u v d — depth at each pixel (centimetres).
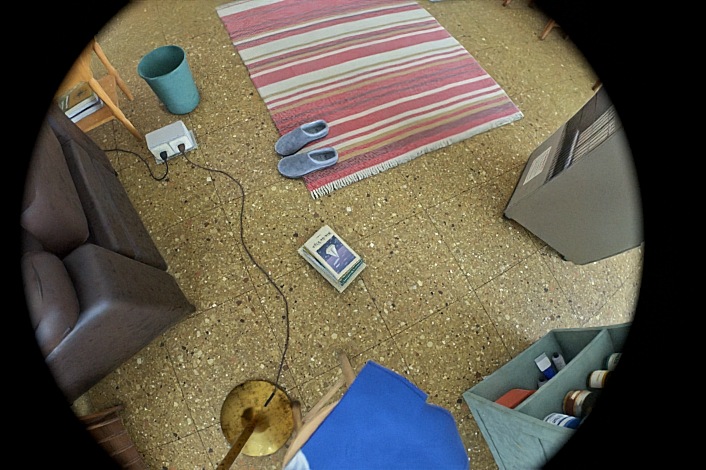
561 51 167.4
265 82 137.4
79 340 53.7
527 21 175.9
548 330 105.2
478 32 163.1
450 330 104.0
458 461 43.3
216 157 123.1
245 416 87.9
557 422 57.1
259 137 127.4
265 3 161.0
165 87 111.3
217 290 104.8
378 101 136.9
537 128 138.8
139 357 95.4
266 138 127.4
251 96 135.2
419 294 107.9
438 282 109.7
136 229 88.7
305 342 100.5
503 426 69.4
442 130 133.0
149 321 72.8
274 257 109.9
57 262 49.0
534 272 112.8
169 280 87.6
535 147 134.3
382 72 143.8
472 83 145.4
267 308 103.7
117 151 122.4
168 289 81.7
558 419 57.9
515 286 110.5
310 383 96.2
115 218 77.5
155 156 121.7
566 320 106.7
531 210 103.3
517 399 79.2
